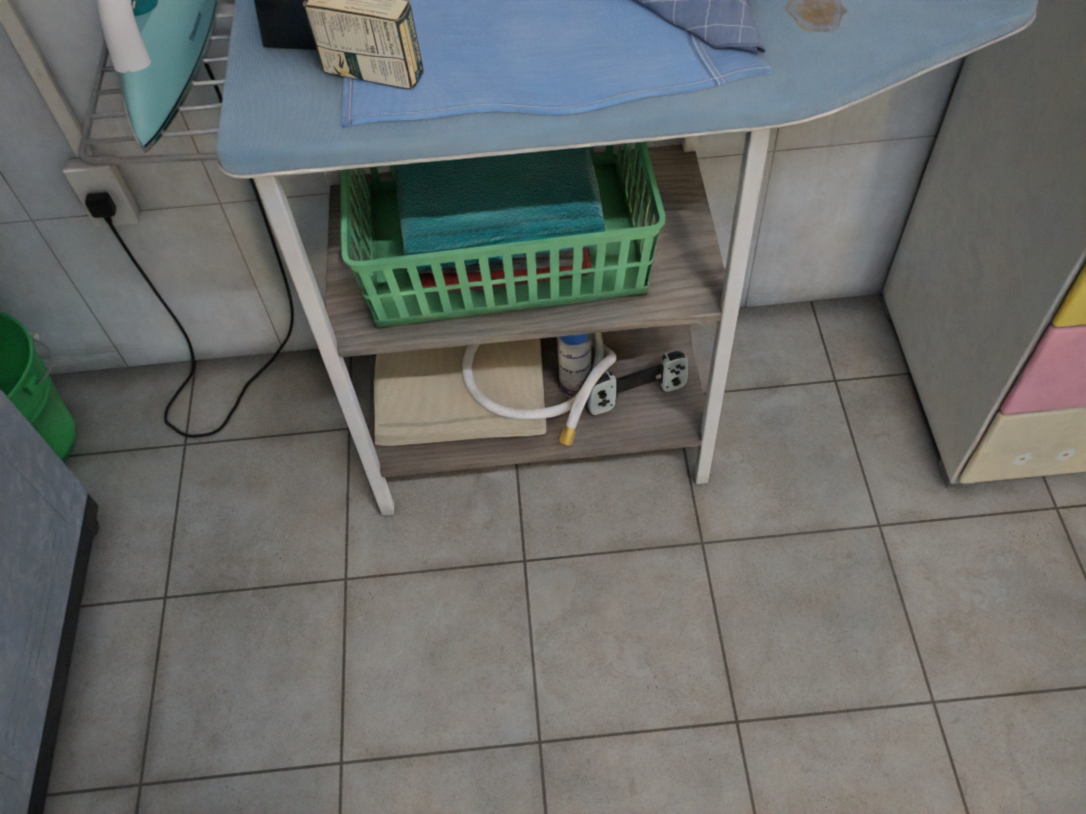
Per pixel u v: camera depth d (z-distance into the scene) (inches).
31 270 68.48
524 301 55.82
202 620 66.16
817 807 58.30
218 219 66.16
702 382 74.94
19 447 59.83
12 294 70.23
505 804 59.07
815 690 62.00
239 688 63.55
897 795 58.49
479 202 54.13
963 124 61.27
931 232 67.46
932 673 62.30
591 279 56.50
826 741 60.31
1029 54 52.96
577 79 43.68
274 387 76.28
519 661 63.76
